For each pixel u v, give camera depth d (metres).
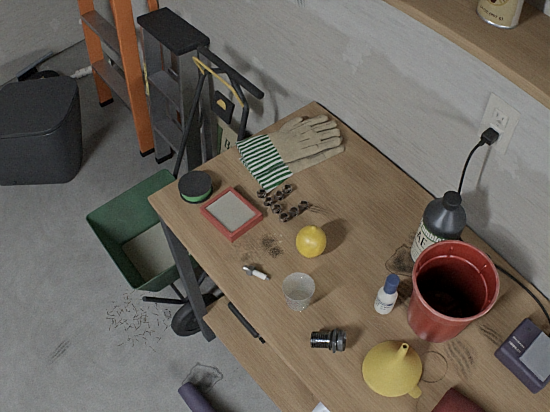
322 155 1.248
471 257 0.920
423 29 0.928
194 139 2.000
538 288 1.029
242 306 1.027
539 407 0.856
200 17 1.671
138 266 1.789
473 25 0.639
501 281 1.035
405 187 1.194
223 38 1.624
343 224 1.137
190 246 1.114
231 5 1.463
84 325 1.903
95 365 1.803
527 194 0.929
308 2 1.169
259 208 1.169
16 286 2.005
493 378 0.906
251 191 1.198
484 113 0.913
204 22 1.668
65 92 2.099
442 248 0.924
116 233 1.809
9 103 2.086
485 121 0.921
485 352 0.941
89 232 2.166
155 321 1.916
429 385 0.910
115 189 2.304
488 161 0.979
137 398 1.728
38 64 2.935
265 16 1.354
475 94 0.912
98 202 2.263
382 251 1.093
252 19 1.416
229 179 1.221
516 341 0.904
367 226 1.133
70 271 2.050
